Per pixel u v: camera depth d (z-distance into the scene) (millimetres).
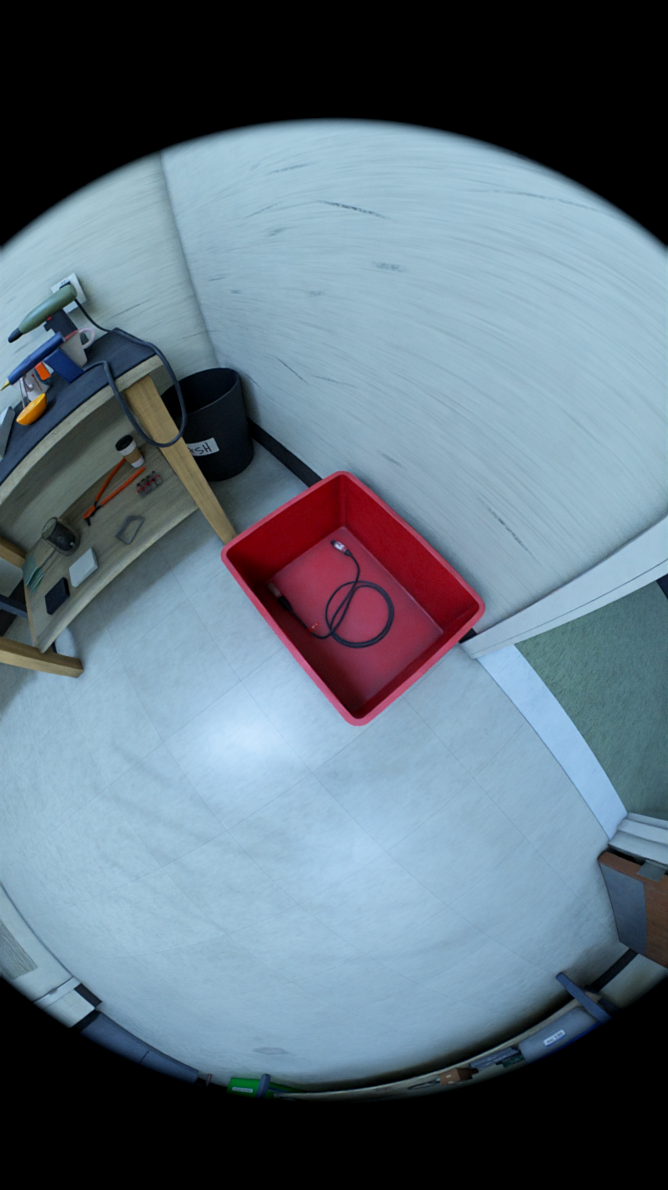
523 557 403
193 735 713
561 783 630
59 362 250
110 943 415
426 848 608
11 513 583
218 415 694
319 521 741
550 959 359
